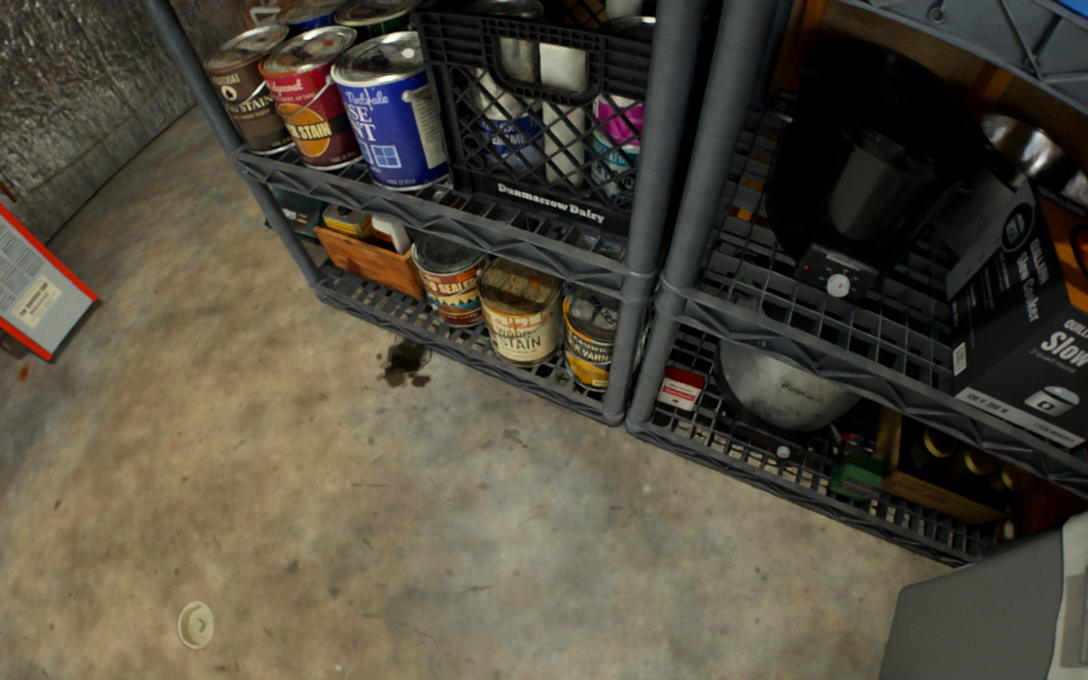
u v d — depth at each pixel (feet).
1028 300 1.355
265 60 2.041
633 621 2.863
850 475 2.774
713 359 3.461
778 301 1.988
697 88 1.545
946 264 2.169
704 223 1.652
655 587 2.962
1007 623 1.699
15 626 2.576
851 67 1.844
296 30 2.339
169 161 5.492
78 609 2.727
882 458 2.945
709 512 3.190
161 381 3.738
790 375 2.560
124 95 5.049
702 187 1.513
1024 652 1.504
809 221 1.817
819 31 2.777
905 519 3.096
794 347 1.980
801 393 2.617
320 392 3.666
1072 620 1.303
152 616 2.769
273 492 3.267
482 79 1.755
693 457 3.306
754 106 2.781
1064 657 1.258
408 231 3.672
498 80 1.678
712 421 3.512
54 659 2.504
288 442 3.460
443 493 3.279
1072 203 1.383
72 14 3.763
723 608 2.881
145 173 5.415
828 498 2.962
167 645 2.680
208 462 3.372
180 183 5.189
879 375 1.793
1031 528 2.870
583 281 2.237
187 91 5.975
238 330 3.984
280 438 3.476
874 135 1.434
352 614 2.874
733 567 3.006
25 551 2.904
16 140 3.864
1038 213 1.358
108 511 3.138
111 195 5.249
